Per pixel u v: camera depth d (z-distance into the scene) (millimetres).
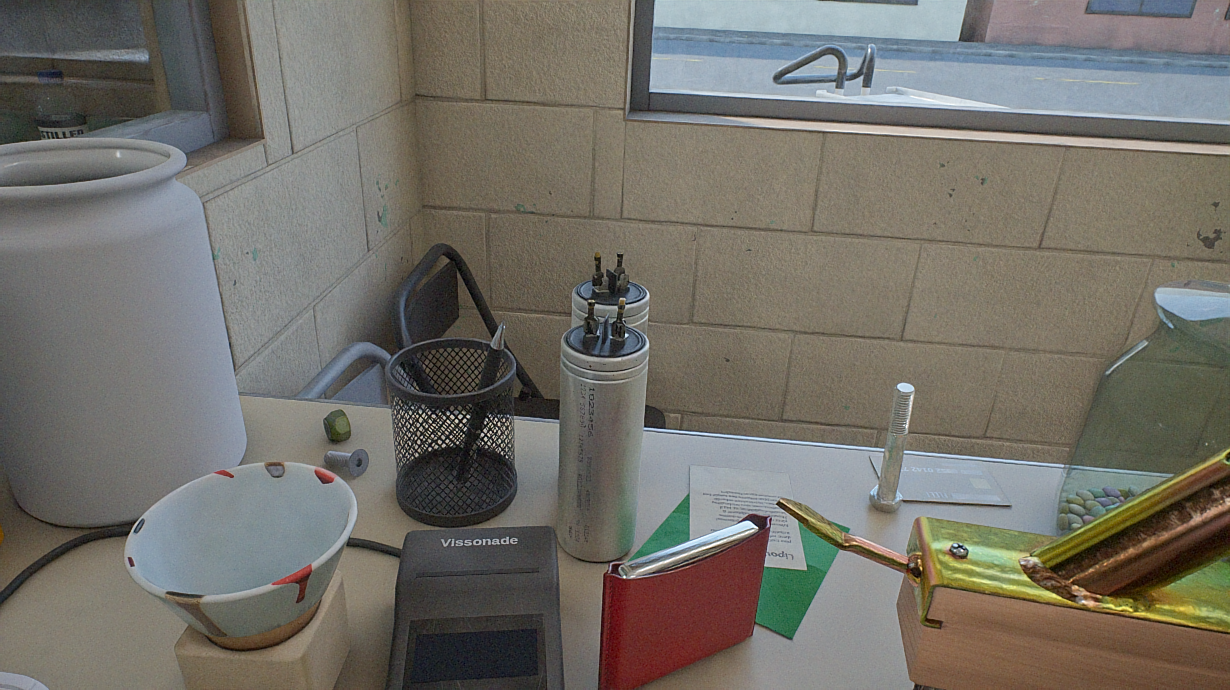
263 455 573
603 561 483
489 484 507
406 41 1353
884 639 438
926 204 1413
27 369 439
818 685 408
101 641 416
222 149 861
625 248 1508
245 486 388
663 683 406
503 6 1343
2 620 426
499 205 1497
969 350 1525
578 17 1338
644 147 1421
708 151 1412
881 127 1424
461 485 532
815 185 1421
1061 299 1463
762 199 1440
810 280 1497
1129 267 1425
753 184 1430
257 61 889
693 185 1442
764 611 453
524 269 1548
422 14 1362
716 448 605
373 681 400
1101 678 335
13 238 411
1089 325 1479
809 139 1385
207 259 499
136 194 444
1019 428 1586
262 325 947
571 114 1409
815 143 1387
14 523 496
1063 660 335
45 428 456
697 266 1510
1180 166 1342
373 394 1087
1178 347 1480
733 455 597
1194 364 1494
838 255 1470
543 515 524
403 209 1405
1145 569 316
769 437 1655
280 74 942
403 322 1167
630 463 459
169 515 363
